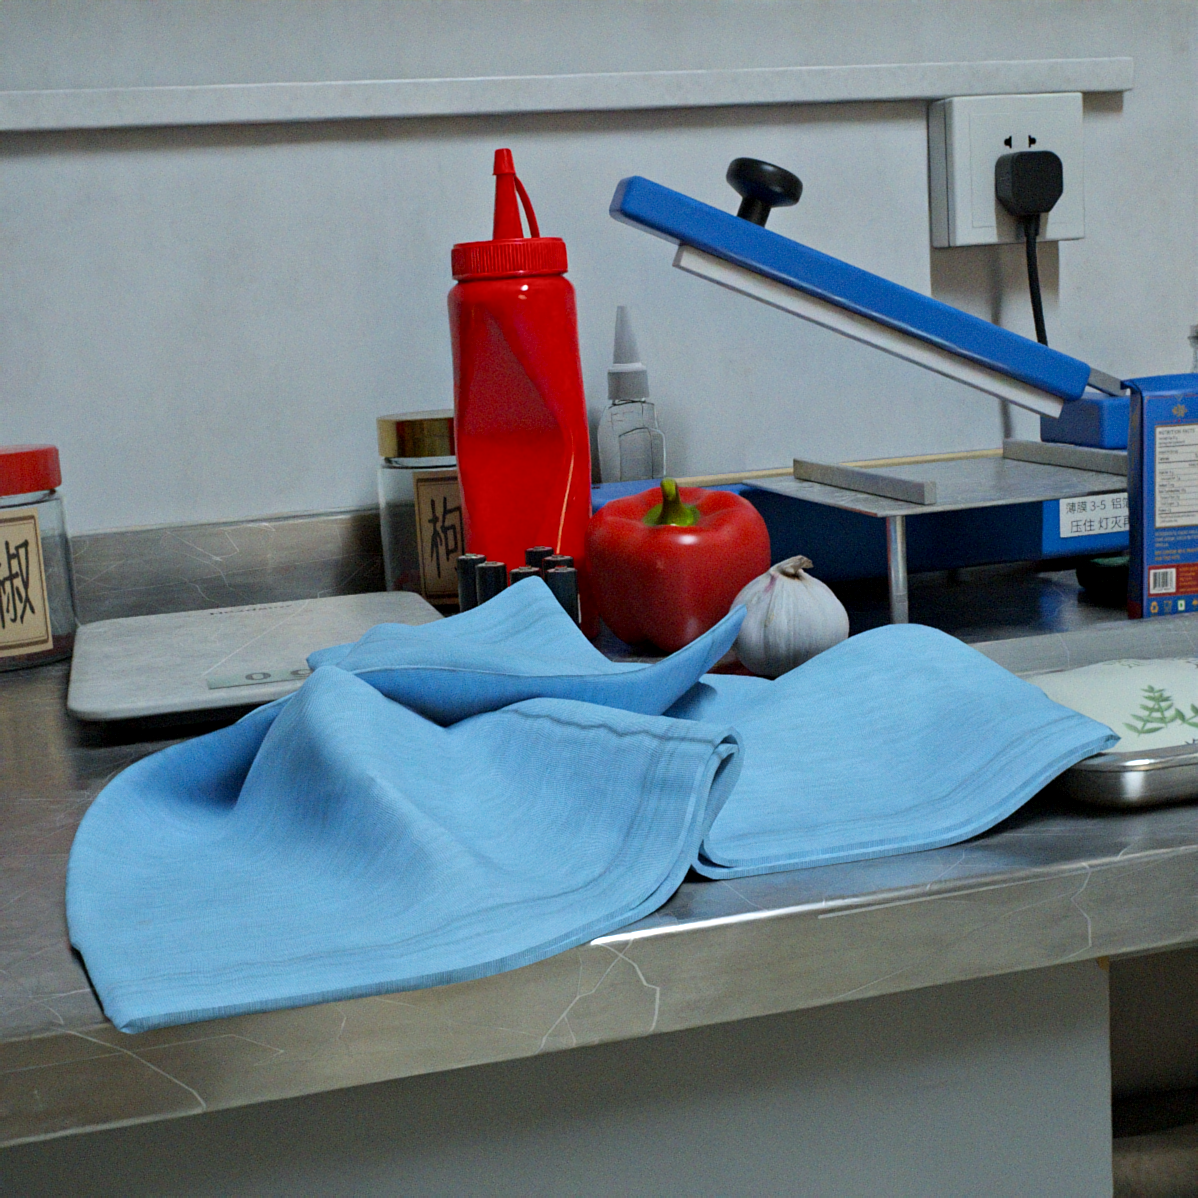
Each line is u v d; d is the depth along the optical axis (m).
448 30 1.020
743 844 0.528
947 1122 0.531
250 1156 0.475
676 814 0.502
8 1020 0.441
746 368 1.096
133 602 1.001
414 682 0.576
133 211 0.988
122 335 0.996
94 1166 0.465
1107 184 1.144
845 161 1.095
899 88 1.083
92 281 0.988
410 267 1.033
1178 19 1.141
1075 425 1.011
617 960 0.474
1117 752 0.543
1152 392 0.749
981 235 1.089
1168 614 0.765
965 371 0.971
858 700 0.601
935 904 0.497
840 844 0.522
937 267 1.120
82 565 0.991
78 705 0.713
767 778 0.573
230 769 0.589
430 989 0.461
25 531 0.880
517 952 0.457
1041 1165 0.542
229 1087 0.451
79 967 0.474
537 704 0.571
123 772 0.553
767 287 0.935
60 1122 0.440
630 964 0.475
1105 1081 0.544
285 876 0.521
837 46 1.083
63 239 0.981
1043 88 1.108
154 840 0.559
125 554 0.996
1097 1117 0.545
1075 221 1.104
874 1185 0.528
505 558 0.866
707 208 0.914
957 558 0.961
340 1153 0.482
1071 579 0.961
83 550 0.990
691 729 0.516
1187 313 1.172
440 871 0.484
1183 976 1.230
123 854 0.542
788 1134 0.518
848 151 1.094
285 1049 0.453
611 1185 0.505
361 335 1.031
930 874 0.505
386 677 0.571
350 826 0.512
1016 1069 0.535
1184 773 0.549
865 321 0.952
